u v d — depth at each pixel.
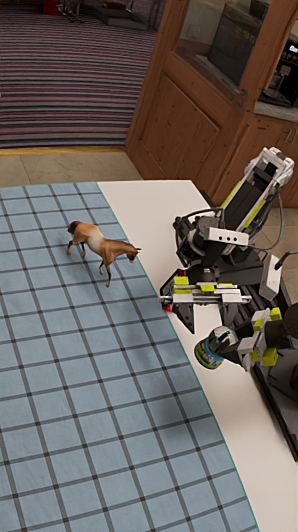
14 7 4.967
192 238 0.931
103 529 0.873
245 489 0.936
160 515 0.895
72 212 1.353
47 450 0.953
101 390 1.040
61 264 1.234
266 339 0.765
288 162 0.880
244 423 1.026
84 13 5.106
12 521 0.868
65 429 0.982
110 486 0.922
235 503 0.917
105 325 1.139
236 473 0.955
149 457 0.963
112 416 1.008
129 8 5.674
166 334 1.142
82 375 1.057
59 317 1.139
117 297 1.191
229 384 1.081
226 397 1.060
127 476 0.936
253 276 1.231
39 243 1.269
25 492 0.902
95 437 0.978
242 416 1.036
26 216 1.324
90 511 0.891
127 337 1.126
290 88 2.159
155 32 5.020
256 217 1.064
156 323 1.158
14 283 1.183
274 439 1.009
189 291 0.931
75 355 1.084
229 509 0.909
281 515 0.905
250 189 0.909
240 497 0.925
